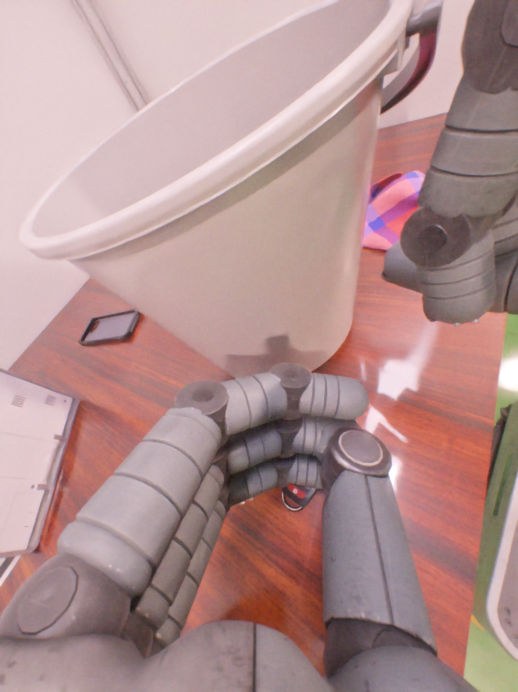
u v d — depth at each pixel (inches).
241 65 9.08
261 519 9.35
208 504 4.77
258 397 5.11
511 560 16.80
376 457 5.14
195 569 4.94
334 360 11.54
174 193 3.52
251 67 9.02
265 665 1.97
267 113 9.92
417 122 19.04
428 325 10.72
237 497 6.38
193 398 4.81
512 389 30.30
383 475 4.98
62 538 2.83
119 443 13.87
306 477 6.88
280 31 7.93
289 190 4.36
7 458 12.45
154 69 24.47
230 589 8.61
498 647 21.54
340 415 5.45
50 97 21.91
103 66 24.48
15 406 13.48
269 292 6.15
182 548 4.05
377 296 12.43
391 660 2.40
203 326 7.13
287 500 9.34
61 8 21.22
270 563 8.56
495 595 16.33
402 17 3.74
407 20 4.03
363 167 5.44
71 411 16.63
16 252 22.41
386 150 18.68
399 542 3.94
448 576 6.92
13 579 12.01
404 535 4.16
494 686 20.67
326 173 4.57
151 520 3.05
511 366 31.53
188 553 4.20
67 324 23.95
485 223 3.52
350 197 5.55
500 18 2.24
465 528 7.26
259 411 5.08
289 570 8.28
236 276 5.44
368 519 4.14
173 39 21.78
